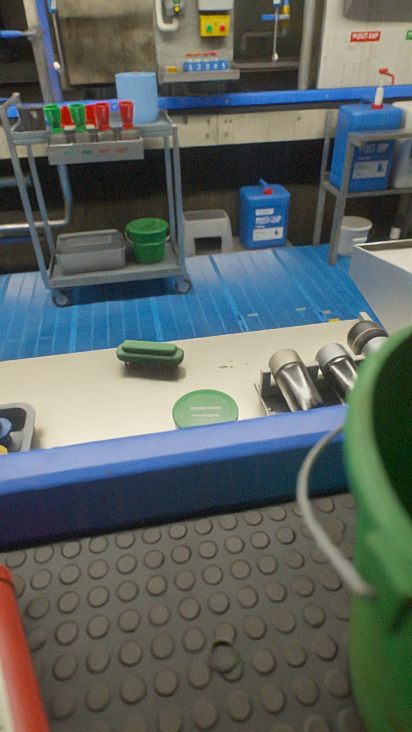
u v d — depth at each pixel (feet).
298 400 1.943
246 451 1.544
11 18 11.525
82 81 10.451
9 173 8.792
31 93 10.056
